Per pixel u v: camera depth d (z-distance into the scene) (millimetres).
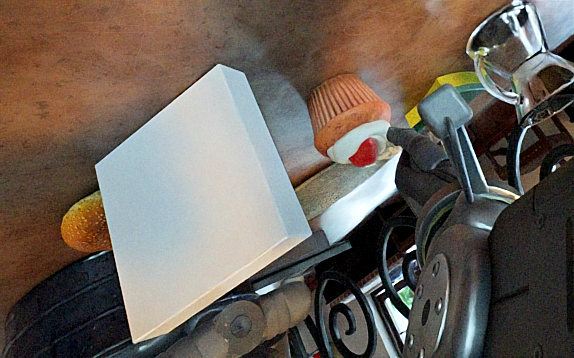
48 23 209
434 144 294
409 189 281
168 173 285
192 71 287
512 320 112
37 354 390
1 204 301
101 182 308
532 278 108
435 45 431
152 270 271
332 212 758
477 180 207
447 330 132
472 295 131
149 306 265
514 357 105
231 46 286
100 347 380
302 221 260
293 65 338
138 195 291
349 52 363
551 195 115
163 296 262
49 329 398
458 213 186
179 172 282
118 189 300
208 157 275
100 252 427
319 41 329
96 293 406
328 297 4532
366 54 379
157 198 284
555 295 96
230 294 457
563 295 93
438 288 151
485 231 161
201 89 292
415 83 482
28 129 257
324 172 548
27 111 246
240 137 269
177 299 258
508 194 216
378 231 3983
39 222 341
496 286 128
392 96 480
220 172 268
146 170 294
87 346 382
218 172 269
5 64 215
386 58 403
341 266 4363
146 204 286
